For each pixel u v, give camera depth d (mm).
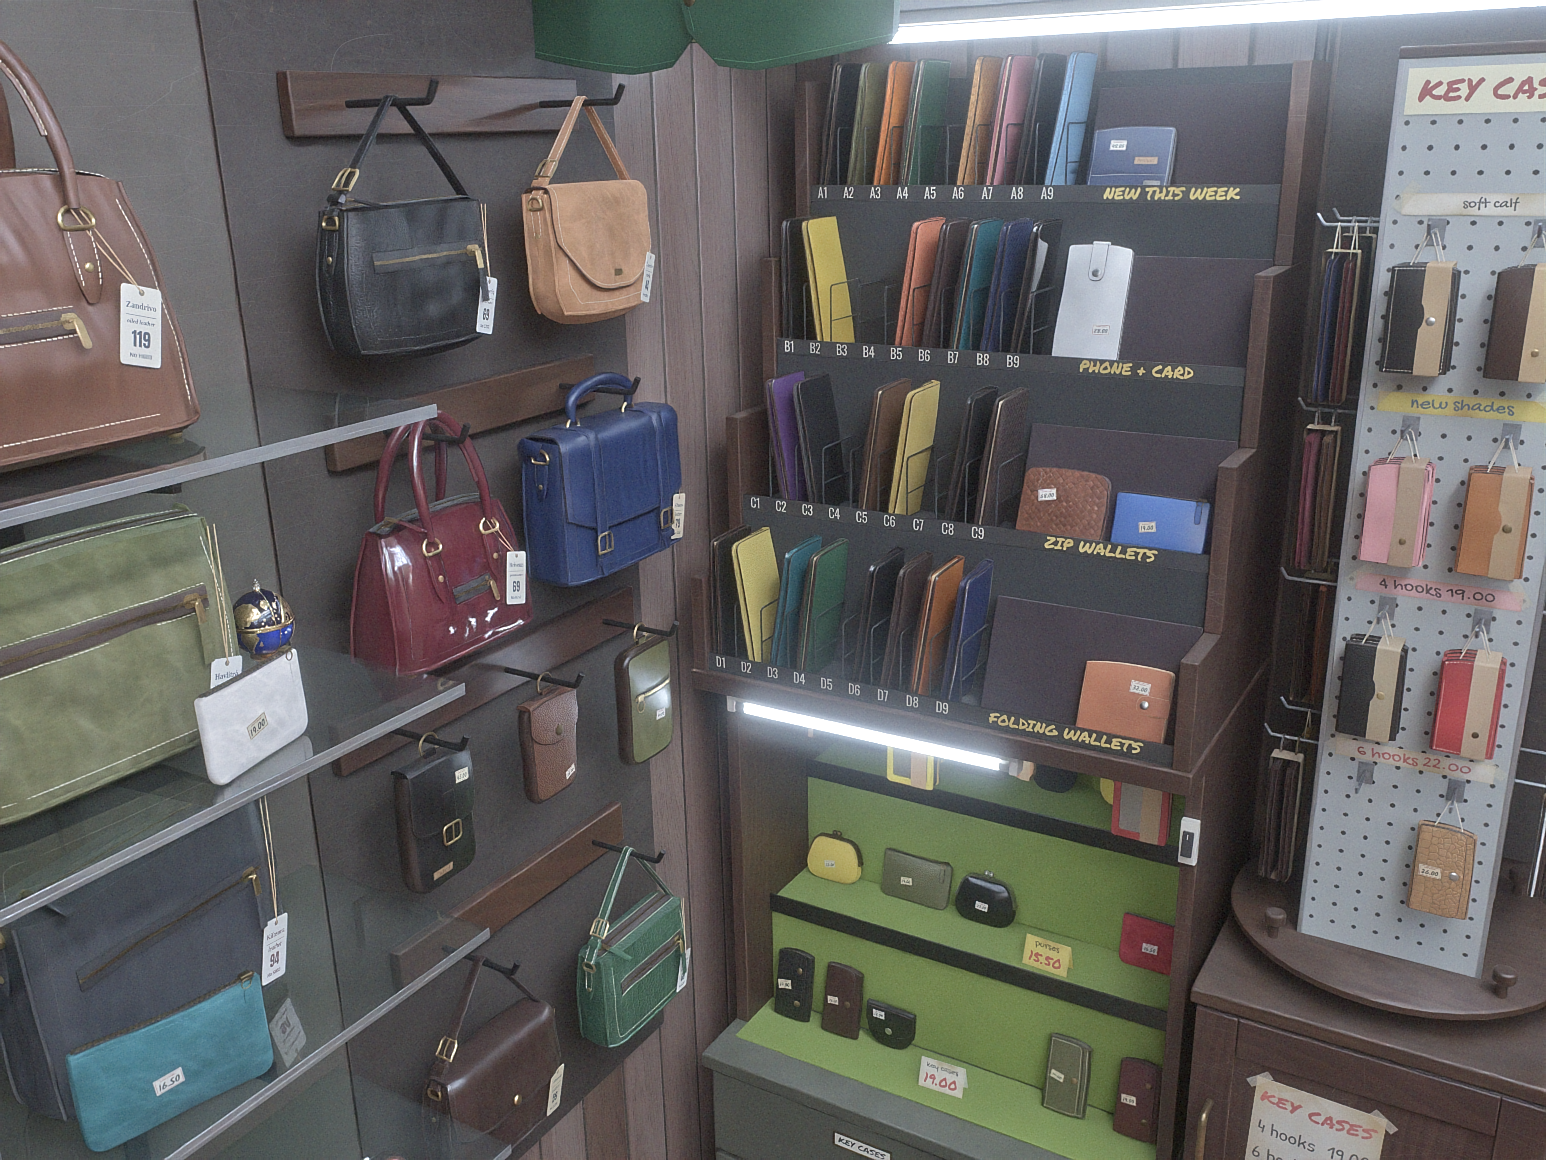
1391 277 1426
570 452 1582
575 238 1532
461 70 1504
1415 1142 1631
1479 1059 1579
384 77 1391
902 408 1884
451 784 1515
